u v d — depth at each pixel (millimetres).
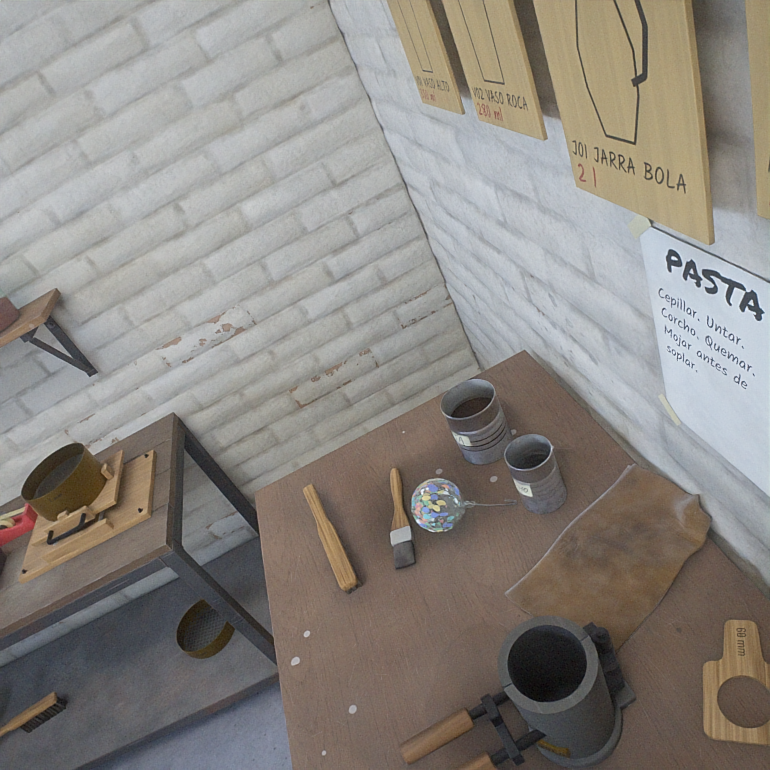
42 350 1659
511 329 1399
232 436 1960
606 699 613
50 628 2187
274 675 1713
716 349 579
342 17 1359
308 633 947
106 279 1609
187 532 2115
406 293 1862
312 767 775
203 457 1911
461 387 1085
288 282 1746
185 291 1678
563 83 506
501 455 1063
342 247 1739
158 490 1545
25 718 1864
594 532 870
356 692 835
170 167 1510
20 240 1494
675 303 613
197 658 1863
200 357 1797
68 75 1342
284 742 1743
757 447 592
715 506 777
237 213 1609
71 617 2186
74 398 1755
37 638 2190
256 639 1610
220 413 1906
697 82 357
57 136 1399
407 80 1148
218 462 1998
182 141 1482
